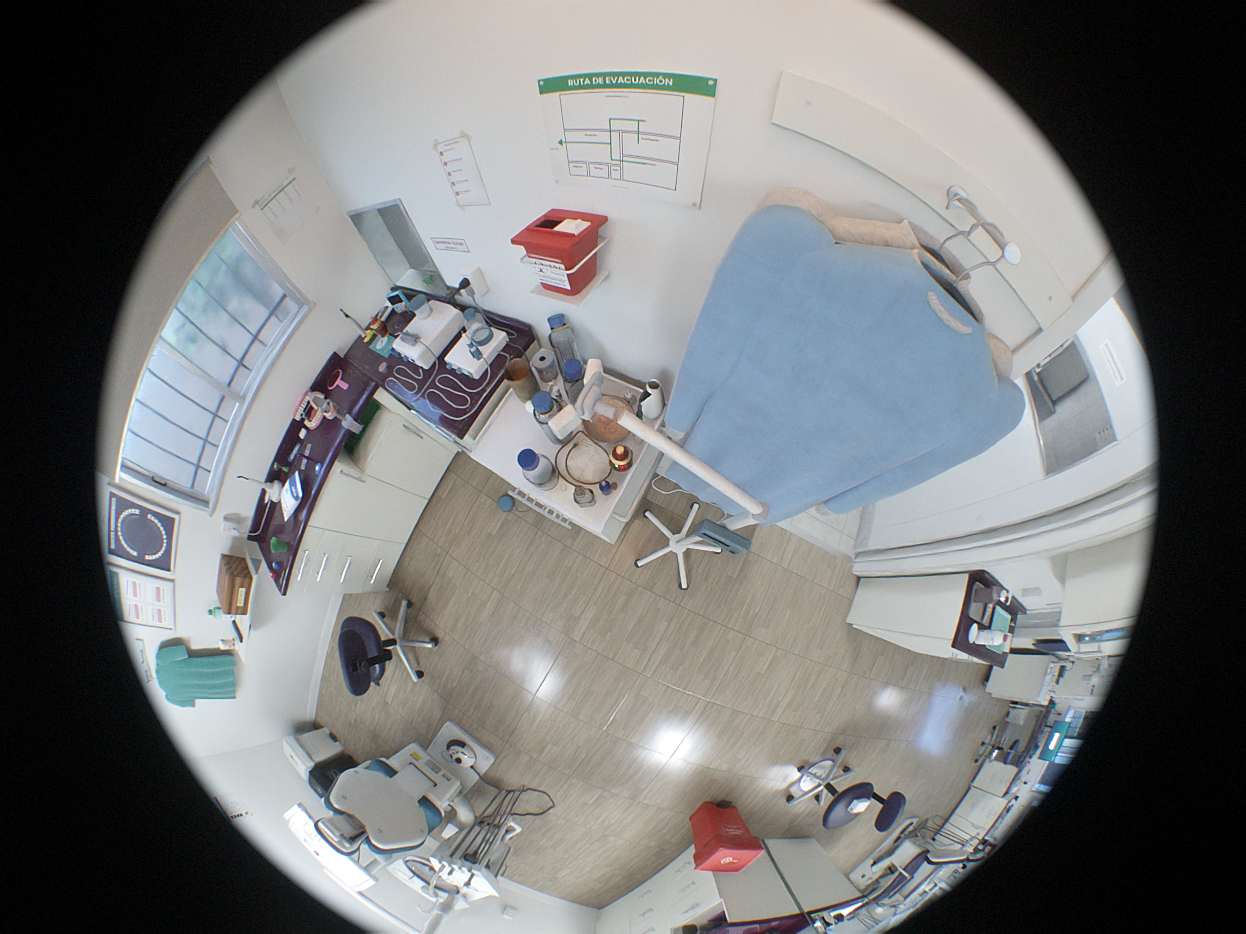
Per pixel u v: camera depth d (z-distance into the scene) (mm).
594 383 430
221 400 466
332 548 1022
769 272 288
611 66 174
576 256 487
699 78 165
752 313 362
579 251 485
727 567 1621
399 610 1523
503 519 1715
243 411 588
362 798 379
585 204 464
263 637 761
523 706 1373
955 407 245
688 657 1471
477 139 340
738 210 358
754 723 1314
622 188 399
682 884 610
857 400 360
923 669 1275
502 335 956
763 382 459
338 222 634
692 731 1321
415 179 463
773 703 1349
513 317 999
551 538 1682
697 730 1321
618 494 869
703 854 677
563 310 840
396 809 463
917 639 873
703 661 1461
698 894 468
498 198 502
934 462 353
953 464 325
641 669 1456
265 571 834
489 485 1777
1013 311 155
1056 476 296
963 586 727
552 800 1132
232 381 510
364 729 1177
